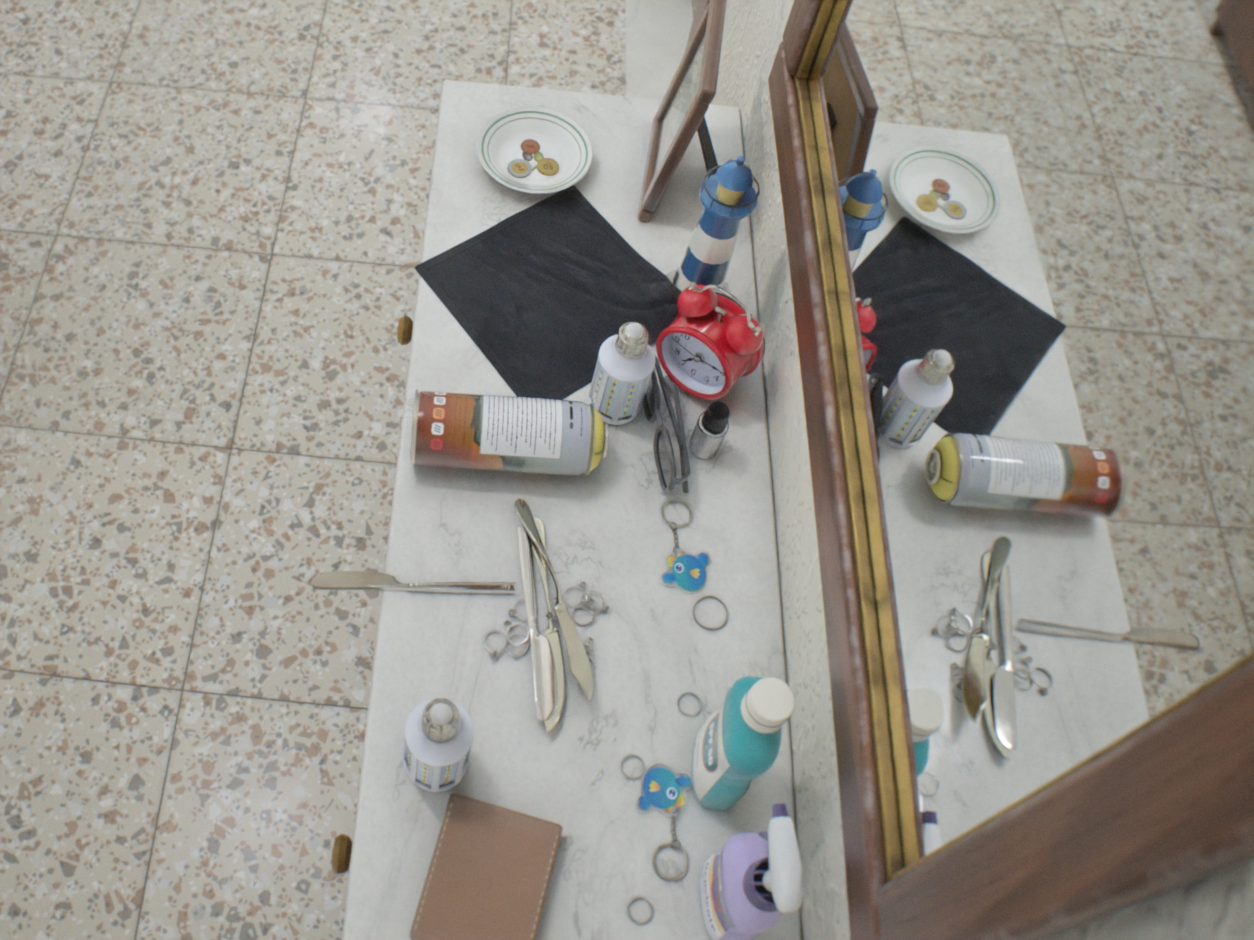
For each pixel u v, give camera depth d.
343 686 1.764
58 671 1.748
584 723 0.964
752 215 1.295
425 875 0.888
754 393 1.162
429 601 1.019
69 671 1.750
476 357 1.169
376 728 0.953
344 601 1.842
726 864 0.822
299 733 1.718
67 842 1.606
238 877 1.595
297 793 1.668
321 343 2.121
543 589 1.031
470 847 0.884
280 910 1.573
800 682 0.964
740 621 1.023
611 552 1.055
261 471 1.966
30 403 2.014
